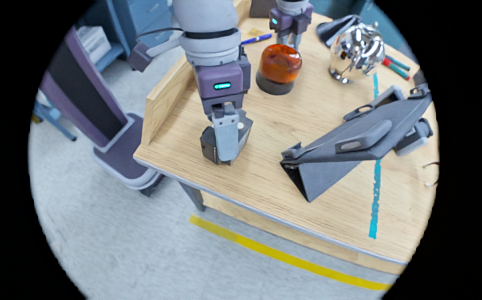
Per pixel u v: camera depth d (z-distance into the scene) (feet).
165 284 3.045
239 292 3.089
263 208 1.027
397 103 0.970
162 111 1.146
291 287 3.174
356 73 1.352
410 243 0.975
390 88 1.242
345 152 0.680
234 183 1.077
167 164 1.096
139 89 4.936
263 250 3.439
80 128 2.564
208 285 3.104
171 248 3.326
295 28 1.238
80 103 2.334
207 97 0.650
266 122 1.289
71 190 3.591
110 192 3.669
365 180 1.151
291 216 1.018
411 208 1.084
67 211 3.391
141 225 3.453
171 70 1.128
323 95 1.457
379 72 1.705
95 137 2.867
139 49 0.618
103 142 3.083
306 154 0.970
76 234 3.224
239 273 3.233
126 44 4.498
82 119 2.485
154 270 3.129
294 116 1.333
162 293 2.973
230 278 3.184
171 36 6.115
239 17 1.797
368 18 4.940
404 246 0.968
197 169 1.097
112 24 4.207
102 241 3.240
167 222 3.525
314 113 1.362
